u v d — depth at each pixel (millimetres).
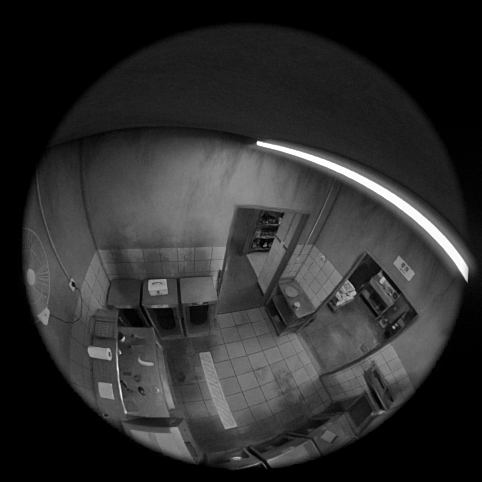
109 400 433
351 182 1707
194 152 1126
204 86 125
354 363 1475
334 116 126
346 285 3479
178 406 1275
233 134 1129
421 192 164
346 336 2820
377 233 1438
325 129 202
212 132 1065
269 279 3150
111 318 1015
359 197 1629
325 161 474
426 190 131
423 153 59
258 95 141
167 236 1522
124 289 1497
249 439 997
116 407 417
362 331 2956
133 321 1647
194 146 1093
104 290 1349
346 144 234
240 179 1422
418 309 846
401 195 248
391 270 1256
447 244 132
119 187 1033
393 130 70
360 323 3169
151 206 1271
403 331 956
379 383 895
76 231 827
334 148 343
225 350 2268
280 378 1987
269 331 2739
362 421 648
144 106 205
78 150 596
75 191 732
